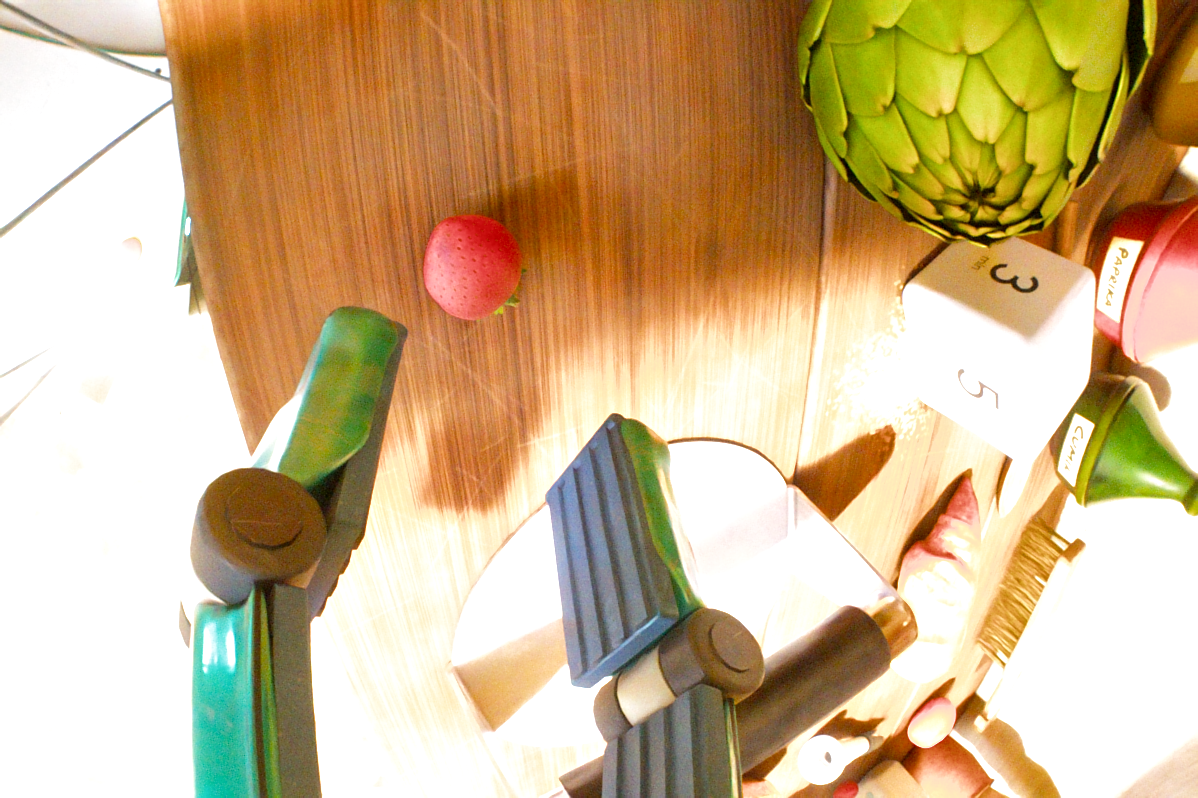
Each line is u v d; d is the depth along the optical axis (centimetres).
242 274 14.0
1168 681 40.2
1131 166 29.4
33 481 84.0
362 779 151.6
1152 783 42.9
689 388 21.5
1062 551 41.5
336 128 13.3
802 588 30.8
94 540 94.1
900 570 33.7
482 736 20.8
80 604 97.3
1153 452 31.5
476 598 21.6
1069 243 27.3
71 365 67.4
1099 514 44.9
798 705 20.0
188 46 10.6
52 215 53.3
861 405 26.1
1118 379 33.9
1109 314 29.8
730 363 21.8
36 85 46.7
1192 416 35.2
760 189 18.9
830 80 13.5
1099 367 40.0
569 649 10.8
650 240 18.3
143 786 122.7
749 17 15.7
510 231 16.4
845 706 42.2
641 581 9.8
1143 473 31.9
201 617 6.4
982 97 10.4
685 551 10.5
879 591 22.8
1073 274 19.2
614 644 9.8
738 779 7.7
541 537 21.5
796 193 19.6
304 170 13.5
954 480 33.5
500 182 15.7
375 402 9.0
